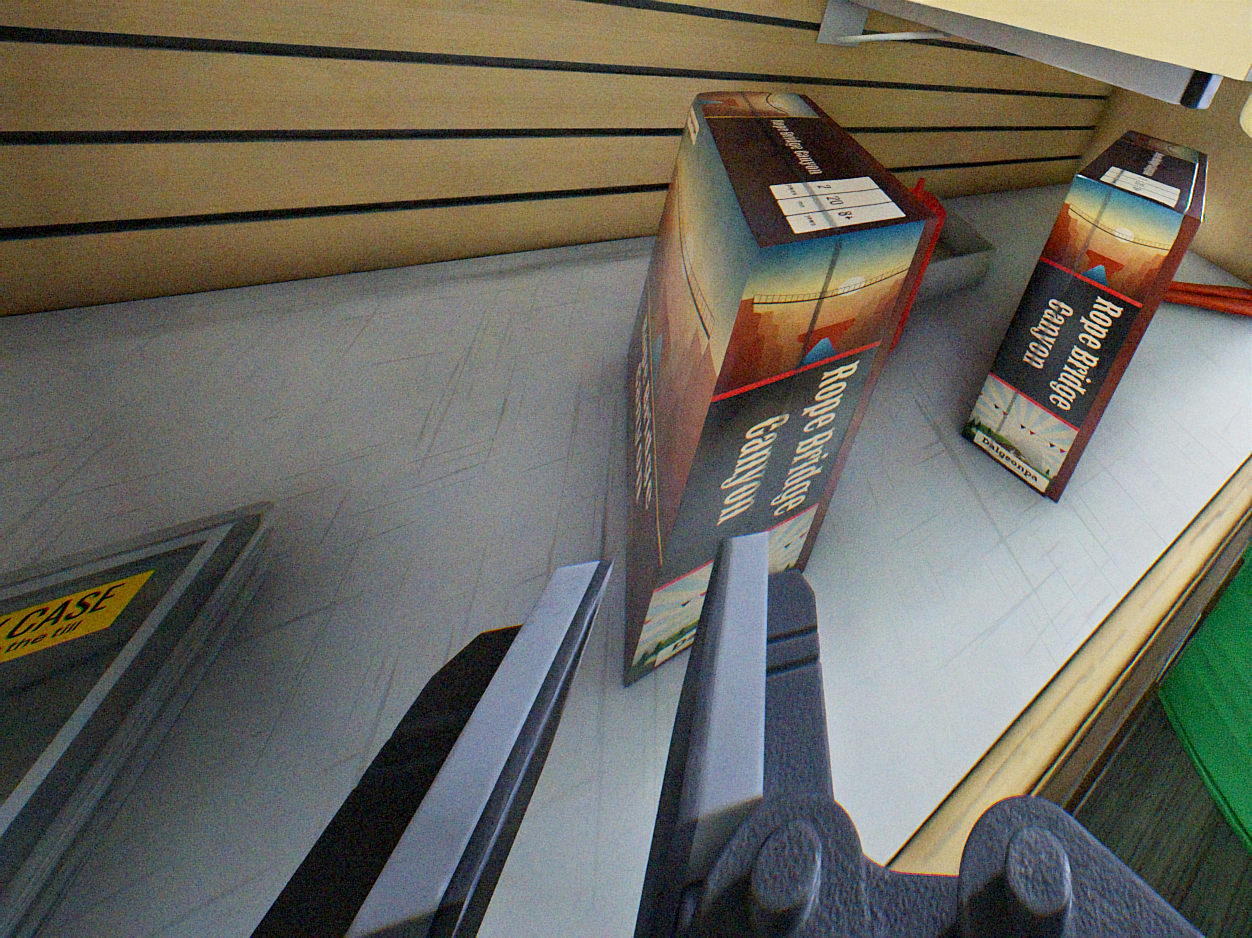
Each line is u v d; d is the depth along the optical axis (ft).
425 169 1.081
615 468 0.787
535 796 0.480
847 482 0.840
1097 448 1.012
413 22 0.984
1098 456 0.994
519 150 1.168
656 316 0.793
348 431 0.762
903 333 1.234
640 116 1.295
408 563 0.627
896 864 0.483
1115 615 0.728
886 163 1.862
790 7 1.419
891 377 1.087
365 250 1.074
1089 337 0.838
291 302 0.965
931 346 1.209
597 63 1.194
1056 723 0.601
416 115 1.039
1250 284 1.908
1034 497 0.882
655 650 0.562
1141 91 0.606
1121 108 2.526
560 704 0.170
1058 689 0.632
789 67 1.487
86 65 0.787
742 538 0.219
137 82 0.821
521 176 1.191
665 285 0.774
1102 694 0.641
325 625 0.561
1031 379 0.894
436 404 0.829
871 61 1.649
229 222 0.944
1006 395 0.920
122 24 0.792
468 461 0.754
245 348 0.857
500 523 0.687
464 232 1.166
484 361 0.925
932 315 1.327
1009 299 1.475
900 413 0.999
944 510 0.827
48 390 0.734
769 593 0.202
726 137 0.684
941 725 0.582
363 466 0.720
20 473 0.636
